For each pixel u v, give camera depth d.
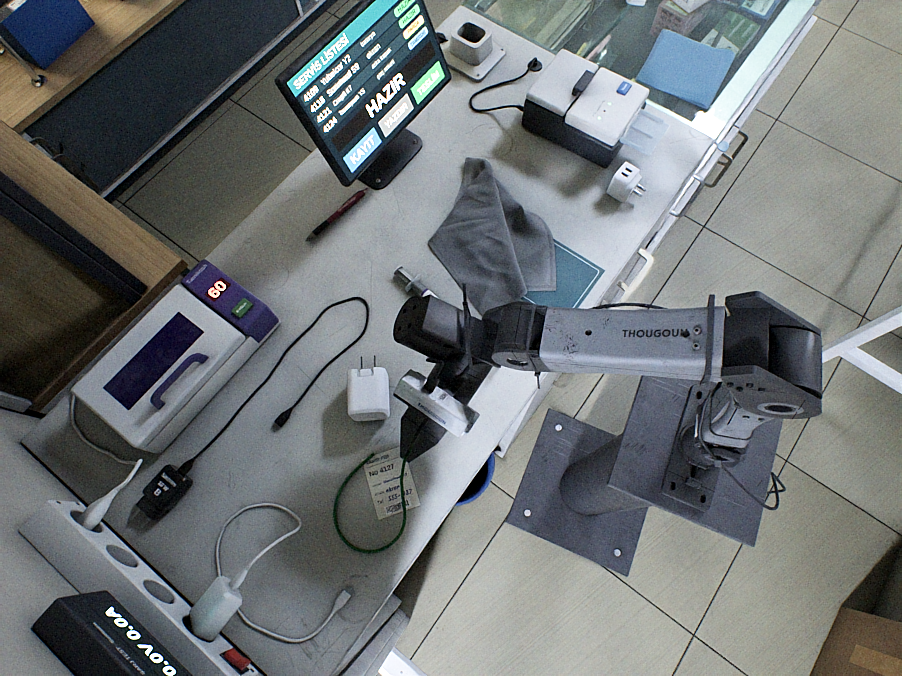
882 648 1.340
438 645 1.511
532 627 1.523
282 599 0.694
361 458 0.753
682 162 0.916
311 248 0.869
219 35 1.957
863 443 1.686
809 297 1.858
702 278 1.888
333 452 0.757
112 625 0.483
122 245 0.979
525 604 1.543
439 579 1.569
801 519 1.612
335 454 0.756
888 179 2.017
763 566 1.569
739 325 0.482
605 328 0.530
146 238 0.984
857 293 1.861
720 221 1.966
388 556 0.709
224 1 1.898
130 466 0.754
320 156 0.931
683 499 0.822
